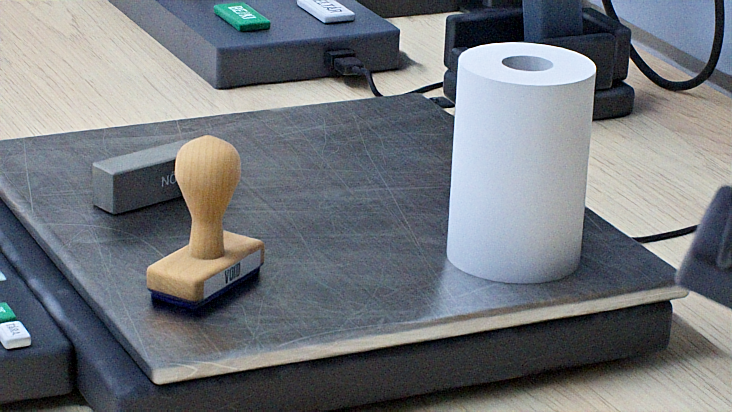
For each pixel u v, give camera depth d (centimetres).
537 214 107.0
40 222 113.2
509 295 106.9
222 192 103.5
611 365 111.5
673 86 153.2
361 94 150.1
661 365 111.8
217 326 102.2
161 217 114.5
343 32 153.2
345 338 102.1
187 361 98.9
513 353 107.3
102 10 166.3
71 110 144.6
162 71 153.0
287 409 102.6
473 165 107.2
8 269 111.2
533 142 105.6
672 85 153.3
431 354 105.1
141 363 99.6
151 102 146.8
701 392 109.0
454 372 106.1
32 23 162.5
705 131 146.1
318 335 101.7
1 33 159.9
